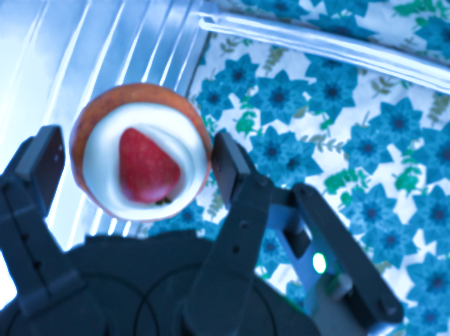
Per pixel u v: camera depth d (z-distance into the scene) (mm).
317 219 89
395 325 60
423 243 500
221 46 663
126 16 411
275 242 595
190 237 74
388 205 525
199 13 580
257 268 607
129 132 107
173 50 560
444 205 493
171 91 127
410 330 496
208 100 663
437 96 500
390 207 524
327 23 510
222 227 70
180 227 677
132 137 106
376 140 538
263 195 93
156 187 106
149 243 69
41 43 306
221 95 651
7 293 383
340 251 78
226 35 657
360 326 67
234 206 78
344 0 425
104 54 404
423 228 500
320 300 71
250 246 67
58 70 355
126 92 116
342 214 555
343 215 555
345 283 69
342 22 478
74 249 63
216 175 131
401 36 438
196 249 70
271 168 606
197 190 132
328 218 90
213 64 662
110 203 113
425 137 503
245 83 630
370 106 541
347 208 550
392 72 507
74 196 458
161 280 61
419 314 495
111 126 105
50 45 318
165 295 58
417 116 510
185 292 60
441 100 497
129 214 124
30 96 321
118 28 408
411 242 509
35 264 52
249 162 119
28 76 308
